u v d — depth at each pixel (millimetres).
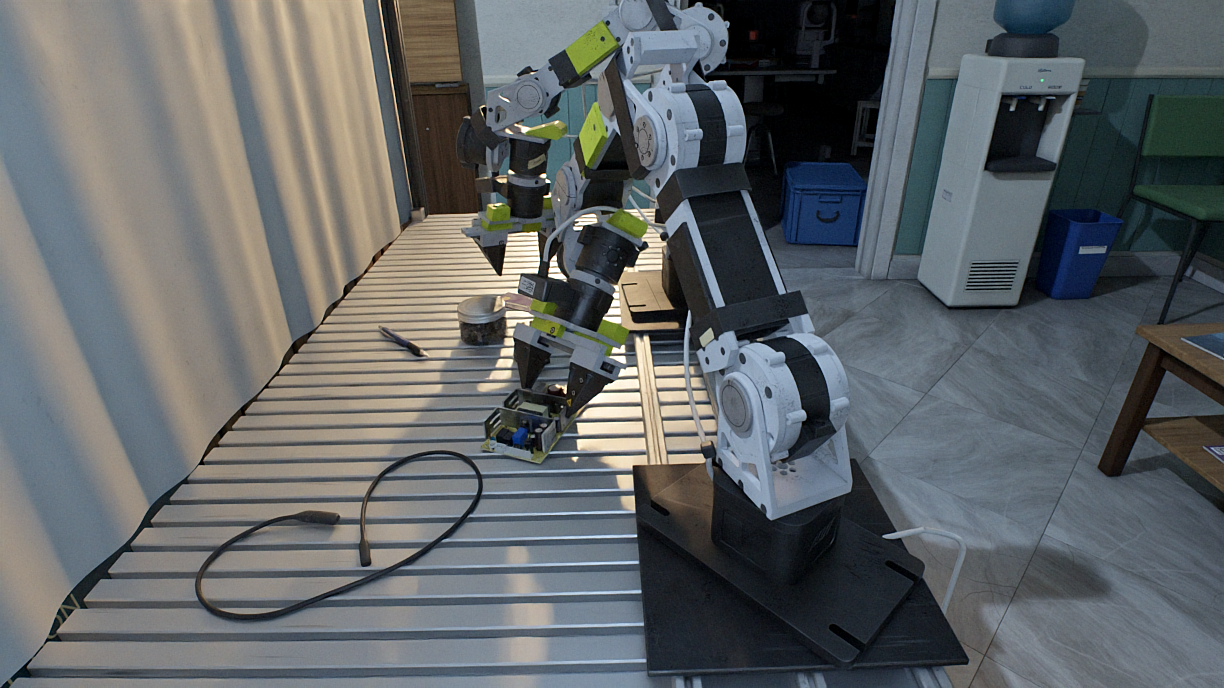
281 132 915
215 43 767
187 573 559
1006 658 1238
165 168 663
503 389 821
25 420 494
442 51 2438
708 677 459
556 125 910
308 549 590
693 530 541
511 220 965
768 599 475
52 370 515
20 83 487
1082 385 2124
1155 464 1747
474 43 2555
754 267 502
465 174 2703
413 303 1075
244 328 798
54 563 521
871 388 2144
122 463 596
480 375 855
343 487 655
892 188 2790
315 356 913
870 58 6737
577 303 739
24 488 496
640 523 560
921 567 498
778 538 467
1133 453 1793
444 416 769
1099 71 2555
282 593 534
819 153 5108
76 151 540
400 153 1458
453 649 484
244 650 485
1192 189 2544
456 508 624
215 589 538
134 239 617
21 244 494
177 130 677
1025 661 1230
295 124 956
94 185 561
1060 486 1680
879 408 2036
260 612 517
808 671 438
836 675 457
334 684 459
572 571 562
